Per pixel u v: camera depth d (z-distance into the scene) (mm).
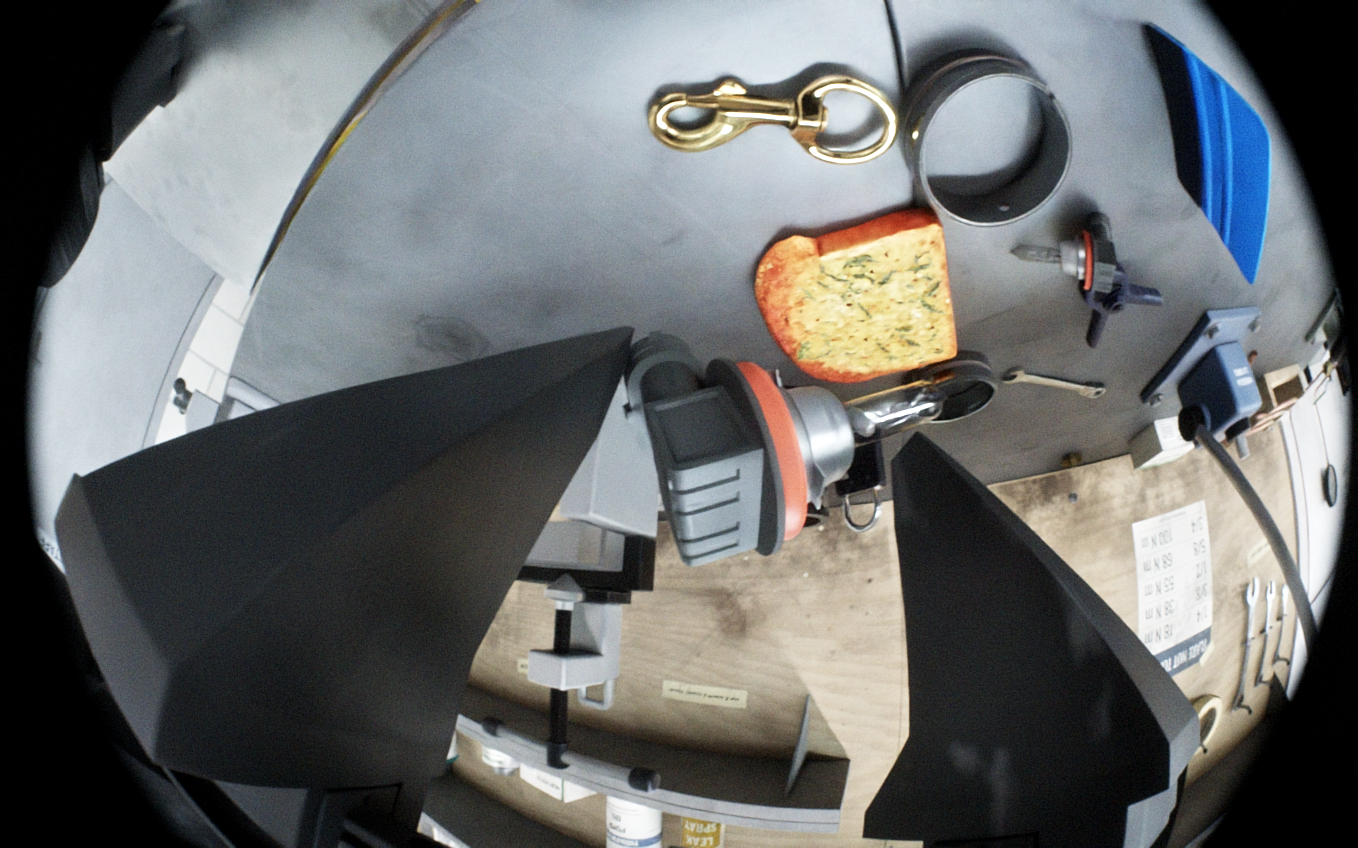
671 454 52
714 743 533
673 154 140
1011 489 504
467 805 540
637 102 119
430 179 140
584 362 50
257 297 185
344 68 87
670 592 675
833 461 61
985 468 462
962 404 286
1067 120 74
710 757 501
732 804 344
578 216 168
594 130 129
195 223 116
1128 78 51
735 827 449
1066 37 55
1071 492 451
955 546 58
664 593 678
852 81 97
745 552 652
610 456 255
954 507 60
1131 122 68
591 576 278
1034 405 301
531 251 186
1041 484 482
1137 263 133
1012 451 407
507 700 697
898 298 188
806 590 587
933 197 122
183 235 117
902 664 480
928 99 92
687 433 56
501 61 98
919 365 239
